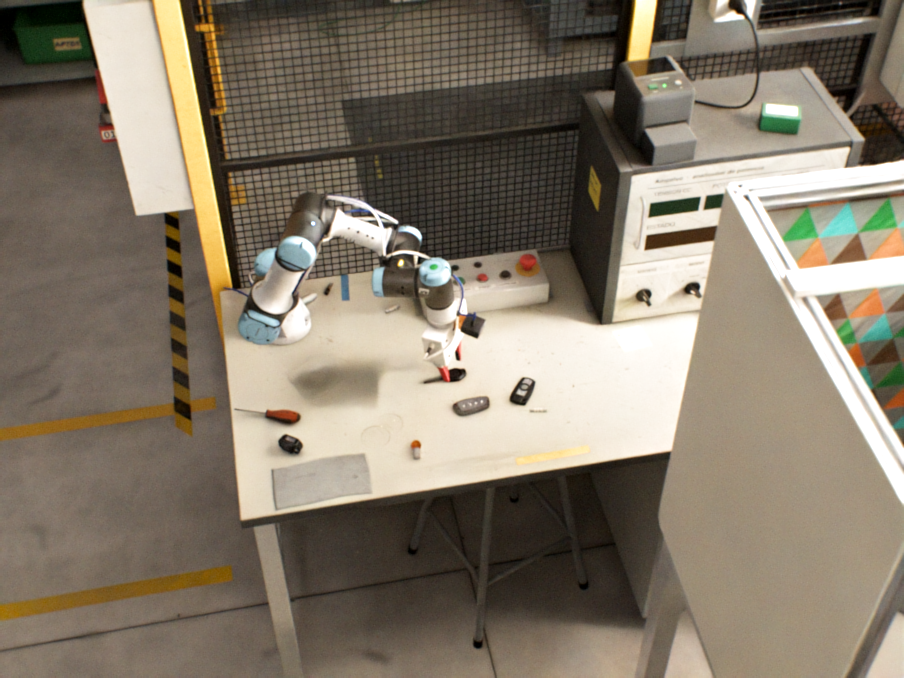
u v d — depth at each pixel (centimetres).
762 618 179.1
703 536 201.9
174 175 262.8
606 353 270.7
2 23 498.1
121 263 412.9
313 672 302.2
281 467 247.3
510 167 450.7
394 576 322.2
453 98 483.5
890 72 276.8
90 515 337.0
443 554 327.2
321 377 265.6
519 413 257.9
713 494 193.9
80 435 357.9
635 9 256.0
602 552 327.6
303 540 330.6
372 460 248.7
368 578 321.8
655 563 290.8
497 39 515.9
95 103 481.7
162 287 404.2
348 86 490.5
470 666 303.2
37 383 373.0
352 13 531.5
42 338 387.0
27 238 422.4
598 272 272.2
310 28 522.6
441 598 317.3
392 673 301.9
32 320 392.9
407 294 242.0
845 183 171.4
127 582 321.3
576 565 312.5
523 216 430.1
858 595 145.4
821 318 151.8
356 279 288.6
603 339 273.8
